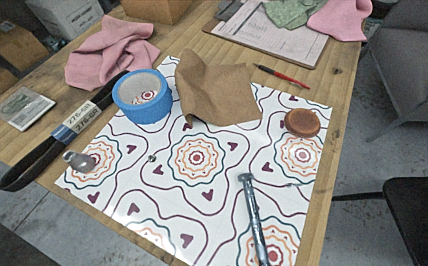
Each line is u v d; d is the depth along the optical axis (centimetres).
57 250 105.3
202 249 26.4
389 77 115.1
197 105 32.7
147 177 31.6
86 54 43.9
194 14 54.9
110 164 32.9
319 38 47.3
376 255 100.1
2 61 150.5
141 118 34.8
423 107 95.8
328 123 35.7
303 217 28.0
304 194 29.6
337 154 32.8
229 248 26.4
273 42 47.1
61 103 40.1
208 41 48.8
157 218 28.5
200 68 40.3
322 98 38.8
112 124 37.0
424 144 129.9
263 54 45.8
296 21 49.4
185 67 37.1
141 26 46.9
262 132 35.2
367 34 169.3
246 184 28.7
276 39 47.6
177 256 26.1
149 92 40.7
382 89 154.3
